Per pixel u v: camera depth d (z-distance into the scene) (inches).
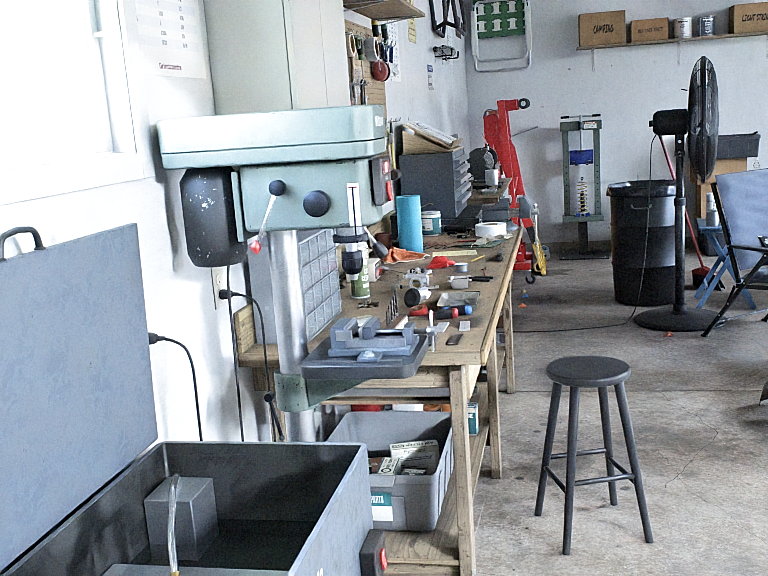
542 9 332.88
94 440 63.78
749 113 326.31
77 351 61.44
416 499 105.07
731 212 206.29
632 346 212.53
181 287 83.40
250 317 99.24
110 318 65.94
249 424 100.15
